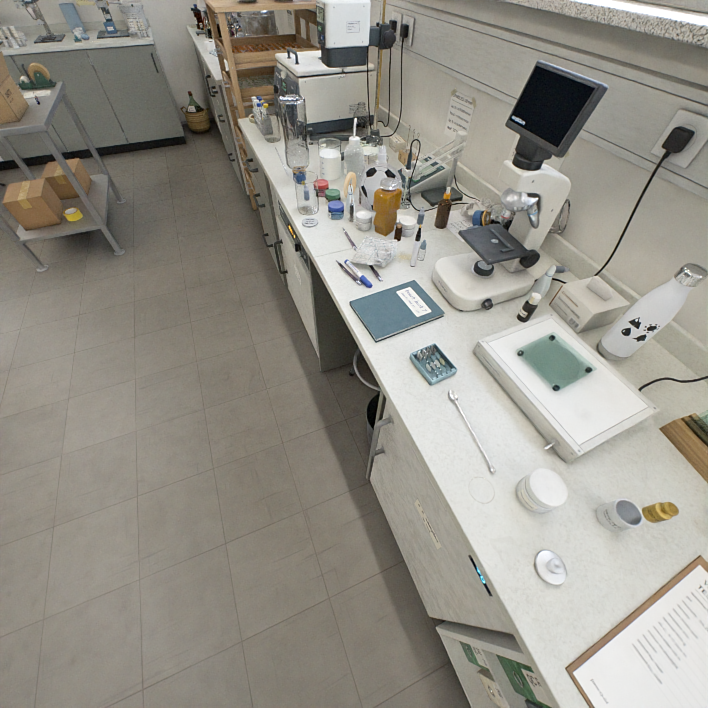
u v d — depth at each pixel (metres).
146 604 1.198
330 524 1.373
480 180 1.224
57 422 1.628
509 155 1.113
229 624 1.169
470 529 0.565
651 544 0.554
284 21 2.752
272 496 1.437
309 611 1.196
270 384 1.786
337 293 0.921
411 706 1.050
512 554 0.543
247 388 1.768
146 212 2.819
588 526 0.570
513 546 0.550
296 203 1.214
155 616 1.178
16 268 2.343
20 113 1.822
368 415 1.463
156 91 3.229
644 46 0.707
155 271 2.344
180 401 1.713
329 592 1.232
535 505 0.559
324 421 1.658
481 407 0.710
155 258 2.435
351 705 1.050
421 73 1.394
